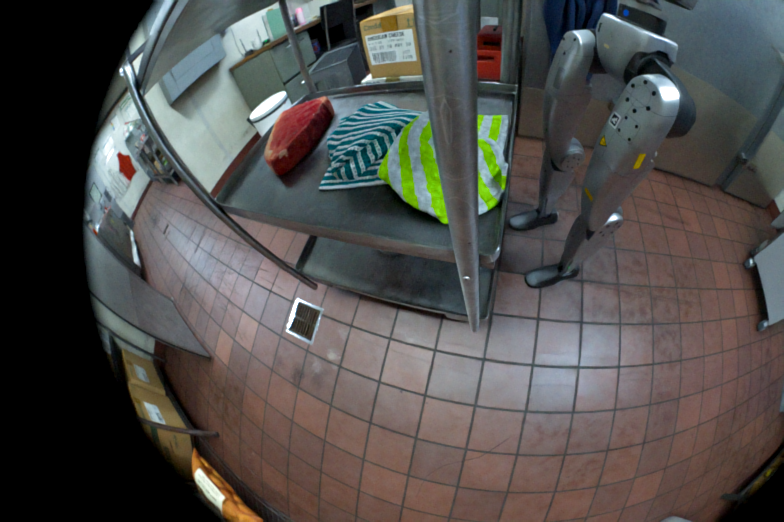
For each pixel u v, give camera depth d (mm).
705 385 495
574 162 626
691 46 508
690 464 297
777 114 429
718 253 813
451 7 54
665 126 242
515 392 608
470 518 341
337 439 488
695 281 752
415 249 260
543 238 901
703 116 737
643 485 319
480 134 372
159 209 1175
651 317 699
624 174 330
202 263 822
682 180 1087
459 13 57
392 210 301
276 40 792
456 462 478
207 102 767
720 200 1007
